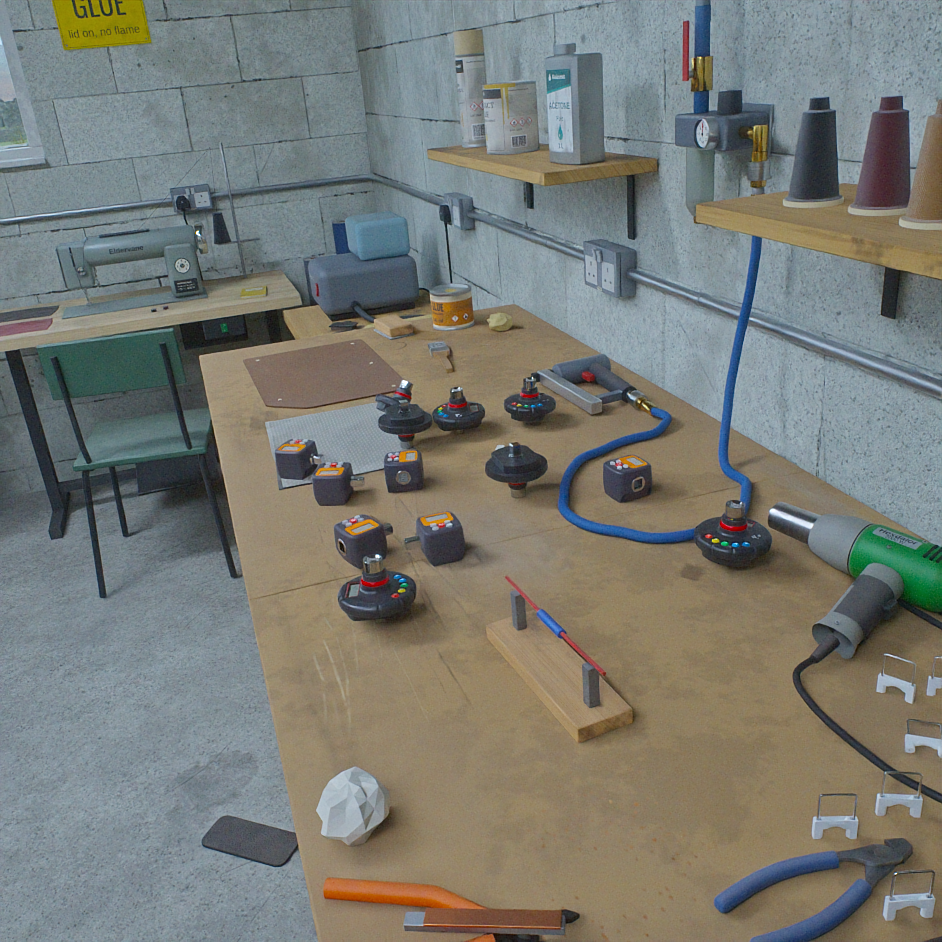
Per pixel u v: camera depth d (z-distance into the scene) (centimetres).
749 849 72.3
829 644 92.1
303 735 89.3
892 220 90.9
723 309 144.3
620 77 165.3
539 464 129.9
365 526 118.6
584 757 83.2
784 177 127.2
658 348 172.1
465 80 203.7
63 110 334.6
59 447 377.7
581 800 78.5
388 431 149.4
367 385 185.7
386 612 101.3
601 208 183.3
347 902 70.9
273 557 123.1
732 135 126.0
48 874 192.0
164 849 195.6
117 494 324.8
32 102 330.8
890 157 92.1
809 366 130.6
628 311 180.8
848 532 102.9
